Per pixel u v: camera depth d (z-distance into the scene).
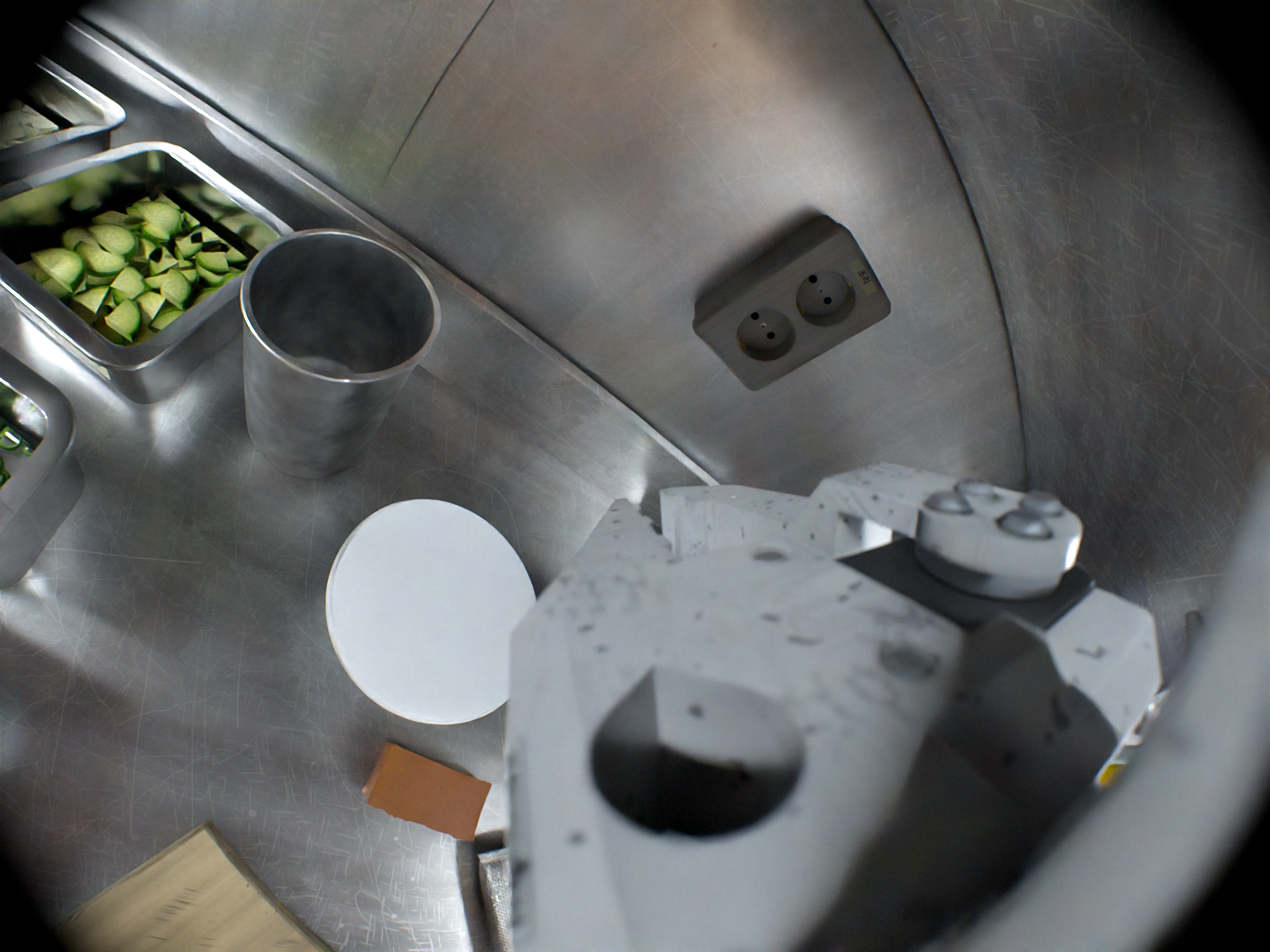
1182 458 0.079
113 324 0.112
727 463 0.397
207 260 0.166
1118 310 0.090
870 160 0.170
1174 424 0.079
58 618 0.083
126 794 0.079
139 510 0.131
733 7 0.118
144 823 0.079
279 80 0.135
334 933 0.111
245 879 0.094
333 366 0.252
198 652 0.135
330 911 0.117
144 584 0.123
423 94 0.159
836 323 0.230
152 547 0.132
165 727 0.107
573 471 0.406
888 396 0.305
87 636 0.092
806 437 0.357
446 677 0.171
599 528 0.080
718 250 0.238
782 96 0.153
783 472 0.397
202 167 0.144
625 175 0.205
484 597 0.205
